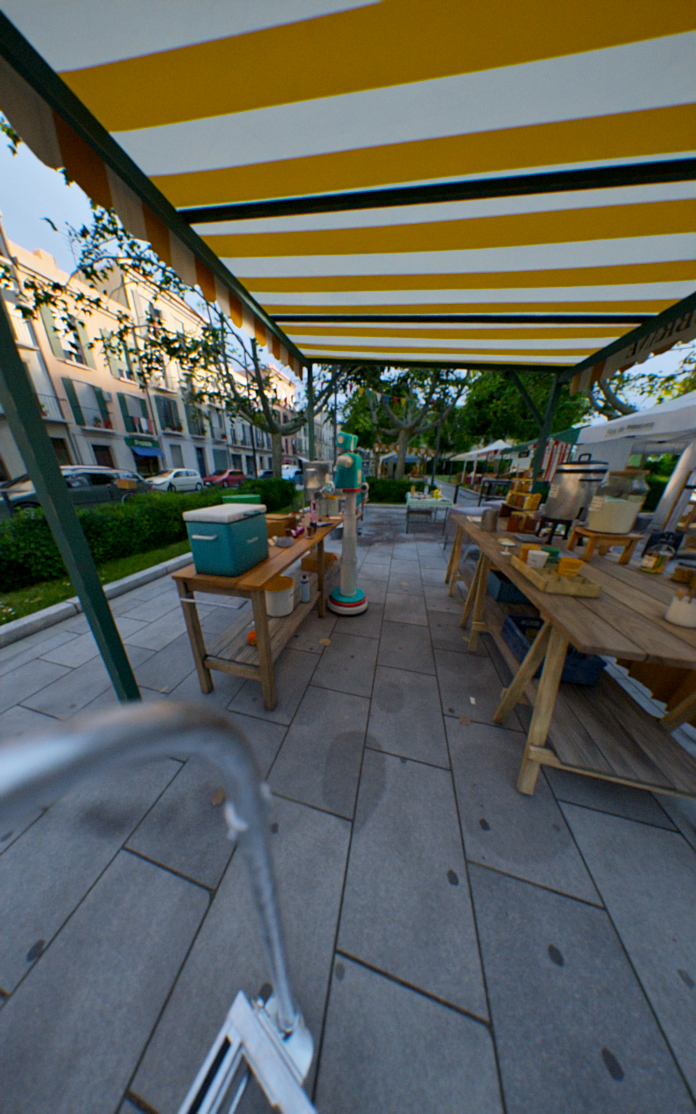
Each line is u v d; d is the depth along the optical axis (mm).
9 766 104
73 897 827
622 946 741
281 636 1661
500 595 2098
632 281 1312
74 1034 626
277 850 928
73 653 1926
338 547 4543
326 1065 593
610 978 694
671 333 1492
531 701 1205
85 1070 588
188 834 969
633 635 780
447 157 901
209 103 825
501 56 659
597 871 878
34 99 807
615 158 857
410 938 753
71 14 685
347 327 2098
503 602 2102
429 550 4370
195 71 757
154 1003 662
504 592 2081
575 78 683
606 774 926
